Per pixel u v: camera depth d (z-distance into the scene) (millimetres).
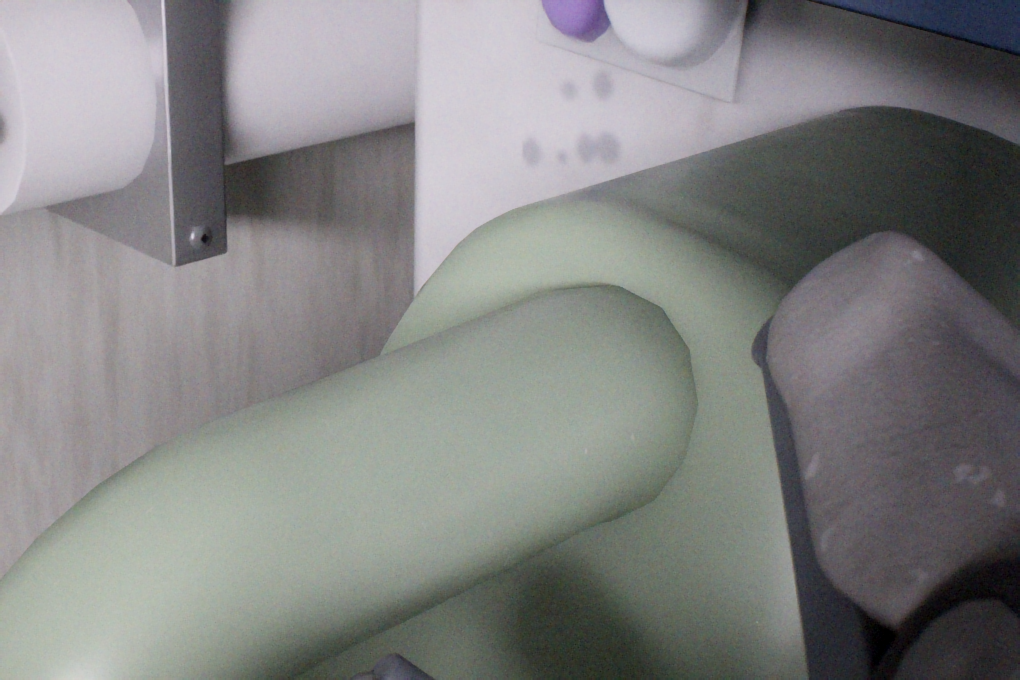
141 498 112
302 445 116
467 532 120
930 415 65
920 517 60
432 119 289
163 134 324
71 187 325
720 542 133
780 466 75
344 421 119
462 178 286
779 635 129
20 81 304
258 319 454
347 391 123
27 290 399
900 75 203
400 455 118
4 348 399
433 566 118
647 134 245
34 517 418
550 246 154
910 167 170
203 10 321
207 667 106
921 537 59
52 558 110
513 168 274
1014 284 151
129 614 106
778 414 79
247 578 108
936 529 58
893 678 53
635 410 132
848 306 77
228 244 439
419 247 301
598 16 233
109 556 108
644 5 220
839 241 149
